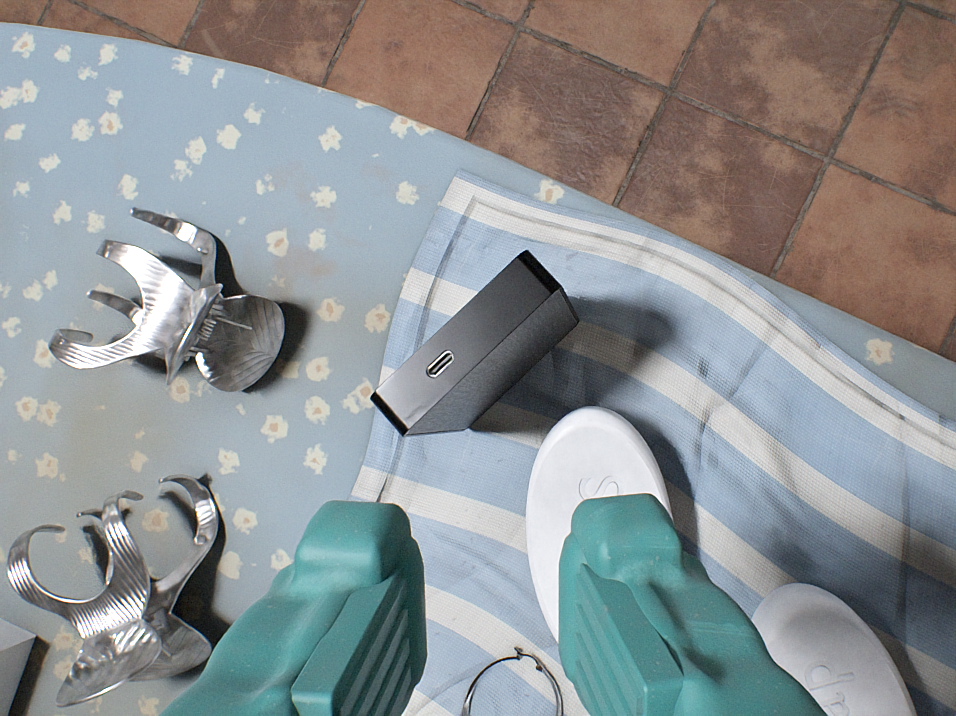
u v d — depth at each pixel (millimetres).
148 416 346
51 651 345
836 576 304
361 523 123
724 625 112
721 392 314
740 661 106
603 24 1227
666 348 318
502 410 325
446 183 336
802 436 308
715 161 1191
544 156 1225
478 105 1246
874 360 308
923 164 1151
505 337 230
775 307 313
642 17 1220
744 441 312
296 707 97
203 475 341
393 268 336
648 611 112
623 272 322
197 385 344
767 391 311
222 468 340
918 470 302
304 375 338
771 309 313
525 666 317
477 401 285
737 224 1180
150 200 353
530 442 323
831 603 275
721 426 313
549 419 322
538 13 1242
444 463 326
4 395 356
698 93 1201
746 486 310
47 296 357
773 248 1171
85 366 312
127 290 352
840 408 307
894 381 307
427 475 327
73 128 360
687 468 314
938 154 1149
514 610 319
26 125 364
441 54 1258
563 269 325
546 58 1235
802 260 1164
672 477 314
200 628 337
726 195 1185
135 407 347
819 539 306
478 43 1251
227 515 339
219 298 328
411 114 1258
